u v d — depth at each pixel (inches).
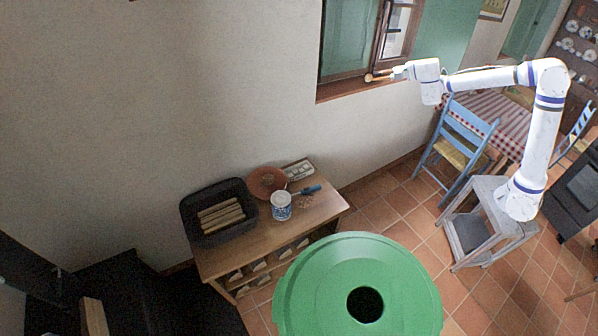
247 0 25.12
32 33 14.49
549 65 22.13
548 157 27.77
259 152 44.04
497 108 62.87
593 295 42.26
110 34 19.46
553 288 47.21
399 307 25.88
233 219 39.27
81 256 35.13
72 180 26.57
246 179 43.46
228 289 42.27
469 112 50.27
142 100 26.34
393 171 82.39
